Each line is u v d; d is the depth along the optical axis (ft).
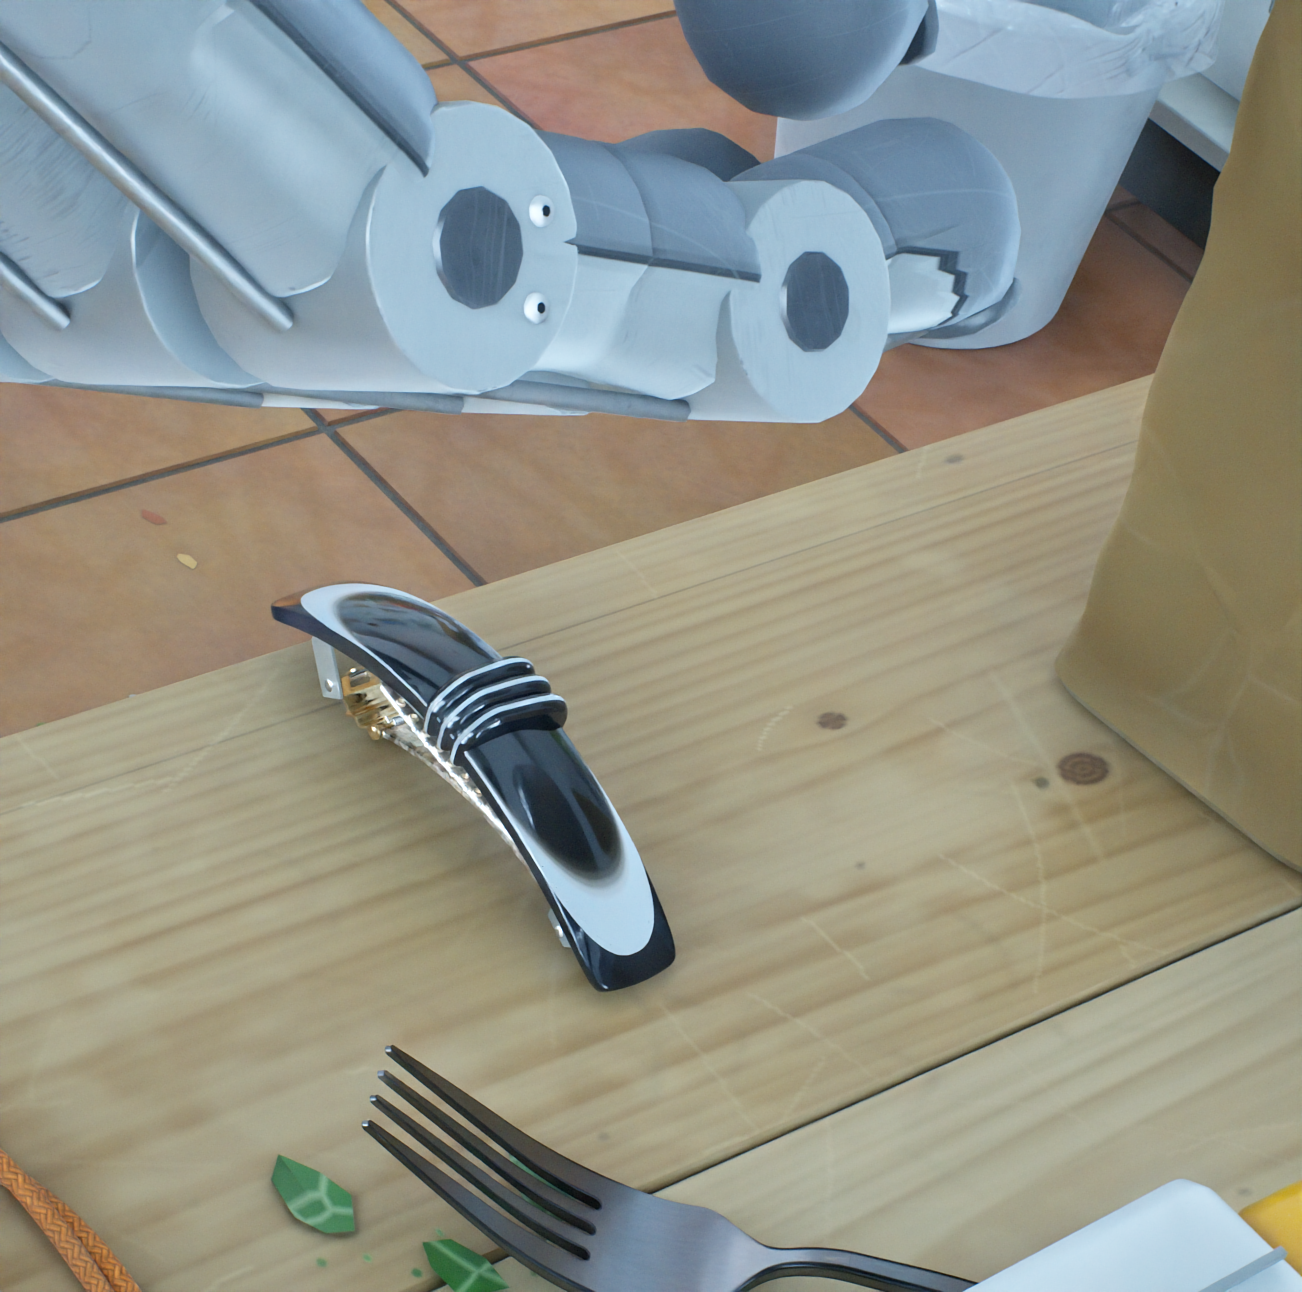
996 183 1.133
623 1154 1.969
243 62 0.925
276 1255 1.872
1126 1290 0.928
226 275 0.963
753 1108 2.013
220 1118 1.936
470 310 0.976
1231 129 8.334
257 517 7.141
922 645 2.355
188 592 6.929
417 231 0.960
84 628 6.795
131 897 2.050
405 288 0.959
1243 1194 2.030
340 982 2.029
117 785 2.118
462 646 2.124
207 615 6.888
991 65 7.475
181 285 1.032
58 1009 1.975
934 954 2.134
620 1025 2.043
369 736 2.191
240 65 0.925
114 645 6.774
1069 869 2.214
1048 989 2.129
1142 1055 2.101
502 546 7.213
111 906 2.042
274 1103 1.951
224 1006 1.999
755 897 2.144
